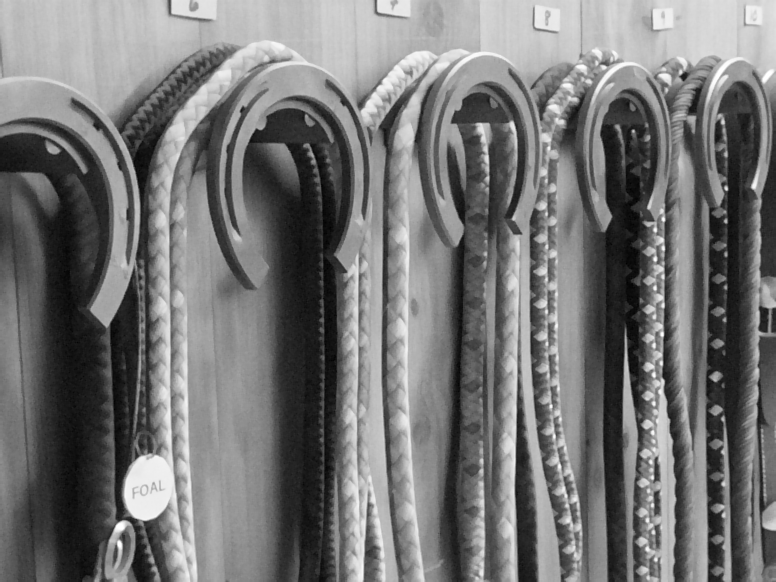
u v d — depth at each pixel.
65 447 0.781
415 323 1.011
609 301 1.181
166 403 0.762
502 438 1.029
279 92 0.787
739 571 1.323
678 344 1.193
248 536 0.895
